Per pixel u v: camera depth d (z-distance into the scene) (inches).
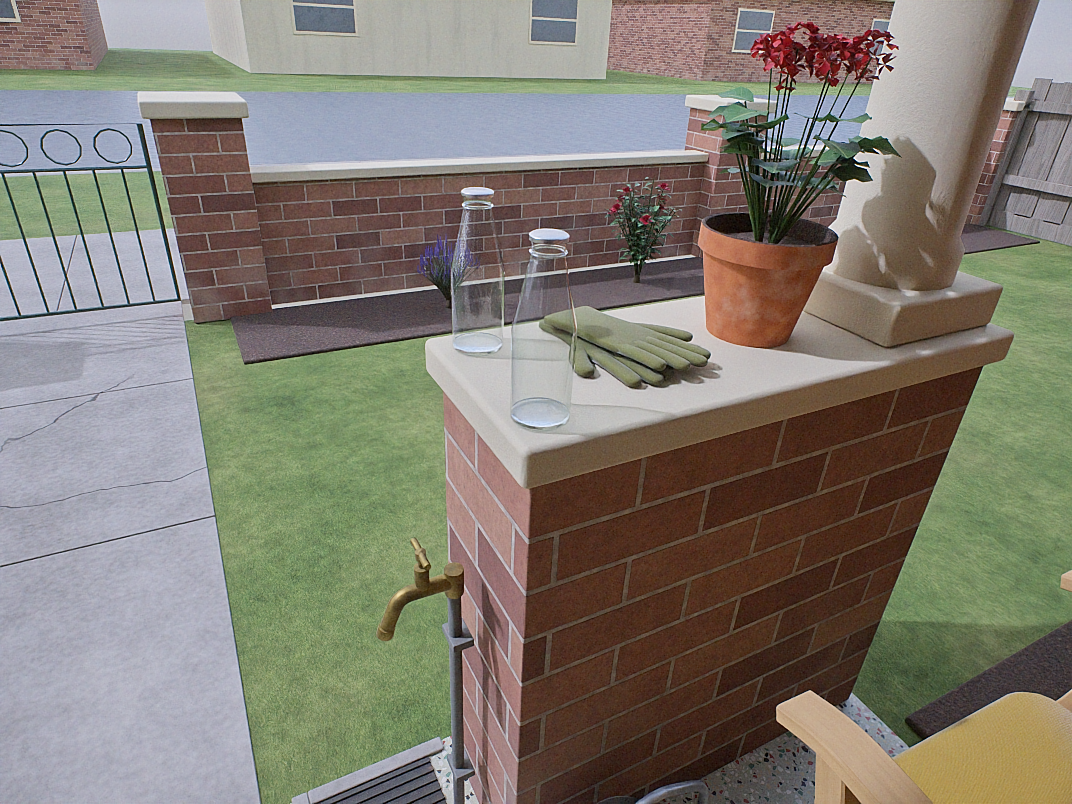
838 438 40.50
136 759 53.23
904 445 44.62
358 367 115.67
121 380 107.44
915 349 39.87
